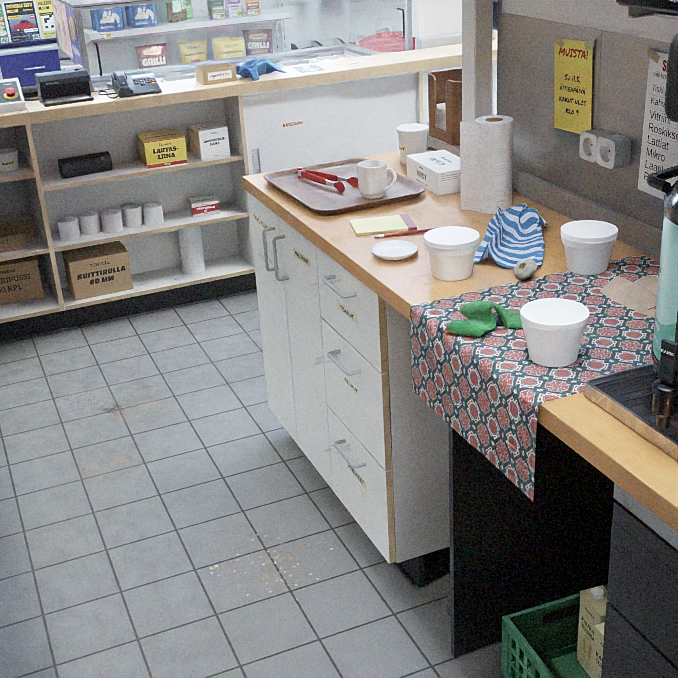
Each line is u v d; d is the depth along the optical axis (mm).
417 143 2911
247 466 3138
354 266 2249
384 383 2281
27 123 3762
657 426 1442
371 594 2552
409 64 4285
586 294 2001
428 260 2224
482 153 2441
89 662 2385
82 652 2418
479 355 1779
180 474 3117
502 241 2257
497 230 2223
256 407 3482
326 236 2408
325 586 2591
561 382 1672
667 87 1279
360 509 2611
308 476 3067
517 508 2230
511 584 2315
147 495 3021
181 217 4277
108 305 4233
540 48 2421
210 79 4036
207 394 3590
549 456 2209
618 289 1978
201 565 2698
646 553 1445
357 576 2620
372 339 2270
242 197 4321
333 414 2650
